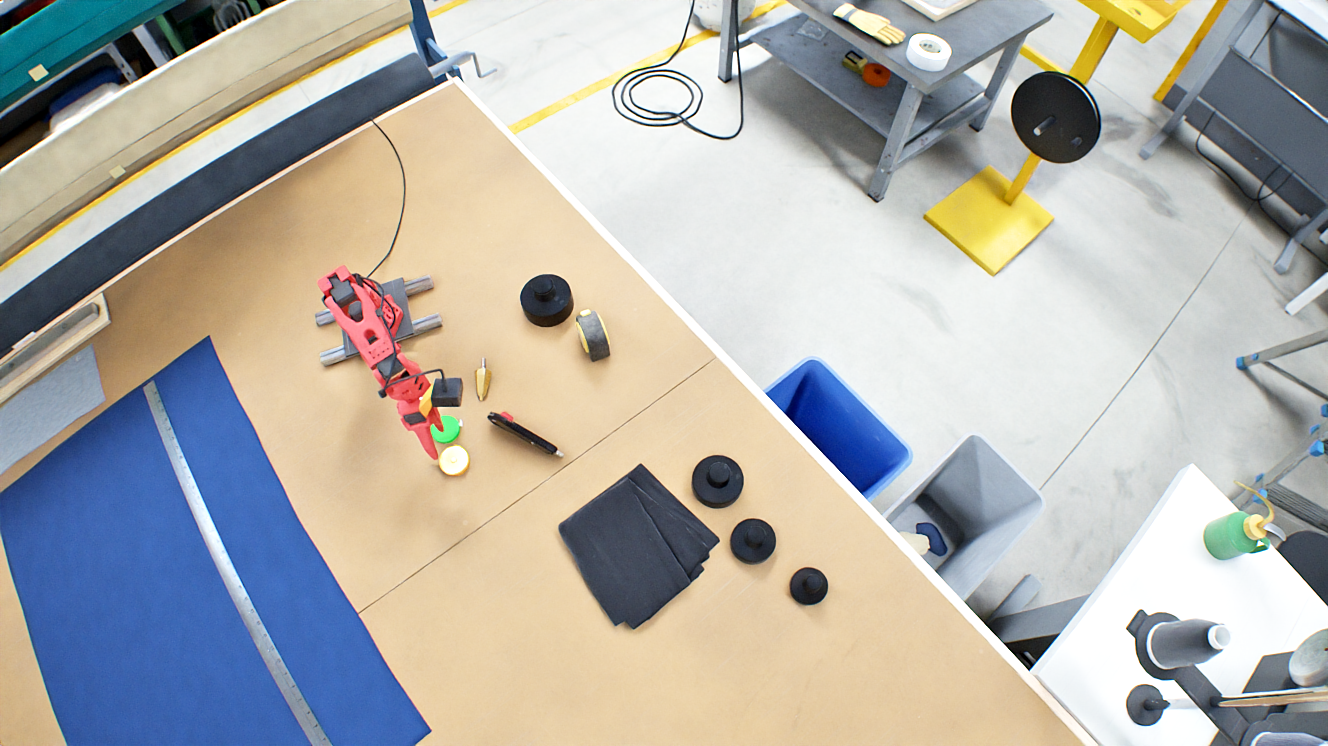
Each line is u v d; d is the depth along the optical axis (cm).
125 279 125.5
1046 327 214.6
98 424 108.3
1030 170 220.4
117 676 86.1
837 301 218.1
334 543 100.1
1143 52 301.3
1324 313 220.8
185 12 278.3
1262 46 223.7
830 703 90.0
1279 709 76.9
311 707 87.0
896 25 197.4
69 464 103.9
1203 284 225.9
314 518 102.0
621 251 129.6
